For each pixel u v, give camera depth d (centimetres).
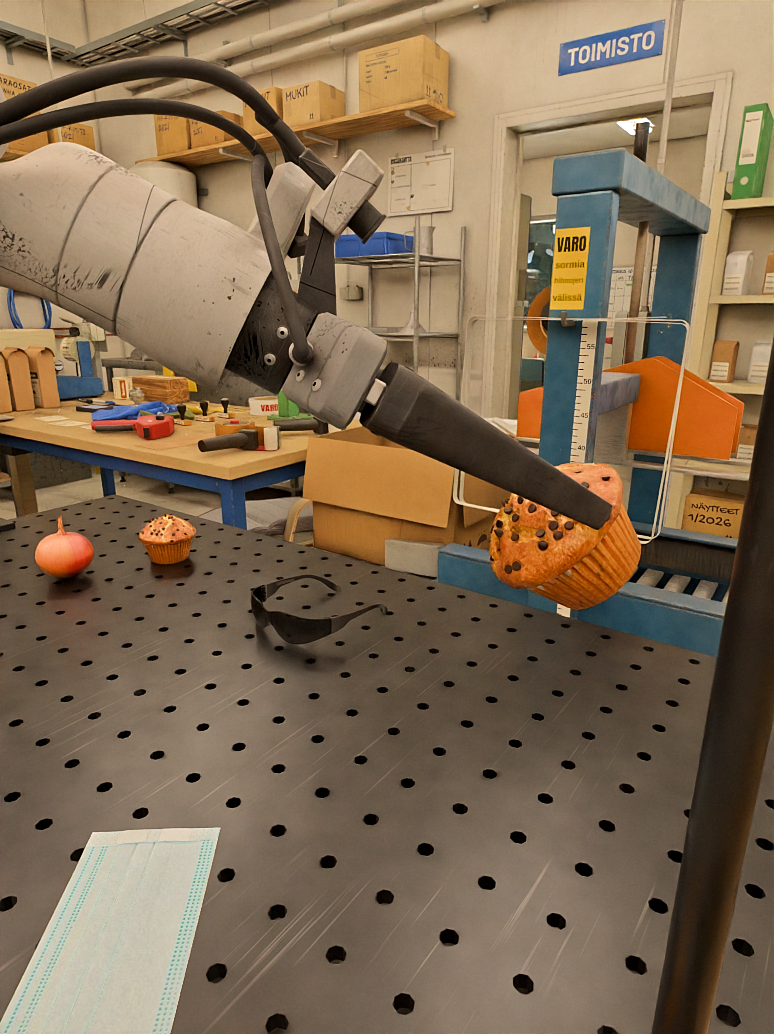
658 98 280.6
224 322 28.3
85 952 40.2
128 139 478.2
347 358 25.5
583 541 32.7
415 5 332.4
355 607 88.1
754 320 281.4
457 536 138.5
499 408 370.5
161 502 426.0
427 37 332.9
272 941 41.2
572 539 33.0
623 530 34.7
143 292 27.8
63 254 27.2
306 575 91.1
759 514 18.1
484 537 149.8
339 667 73.1
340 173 29.2
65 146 27.6
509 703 66.4
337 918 42.8
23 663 74.0
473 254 347.3
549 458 102.8
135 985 38.4
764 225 271.1
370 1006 37.3
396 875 46.0
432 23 329.7
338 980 38.8
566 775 56.0
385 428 26.0
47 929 41.9
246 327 29.7
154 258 27.5
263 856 47.6
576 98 300.1
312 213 29.5
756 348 271.0
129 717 64.1
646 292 144.6
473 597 91.2
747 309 281.9
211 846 48.4
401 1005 38.4
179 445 164.2
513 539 35.2
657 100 281.0
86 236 26.9
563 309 95.8
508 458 29.0
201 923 42.4
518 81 312.8
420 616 85.5
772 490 17.7
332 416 26.0
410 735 61.3
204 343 28.7
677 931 22.9
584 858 47.5
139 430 175.1
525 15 303.9
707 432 114.2
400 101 318.4
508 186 333.3
